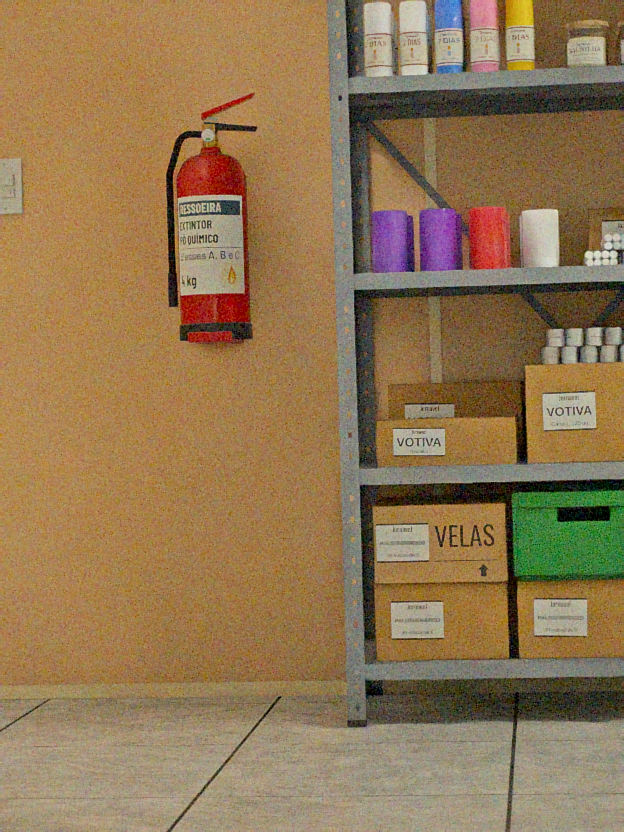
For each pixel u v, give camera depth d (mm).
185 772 3595
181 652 4490
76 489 4508
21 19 4503
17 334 4516
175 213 4475
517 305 4401
